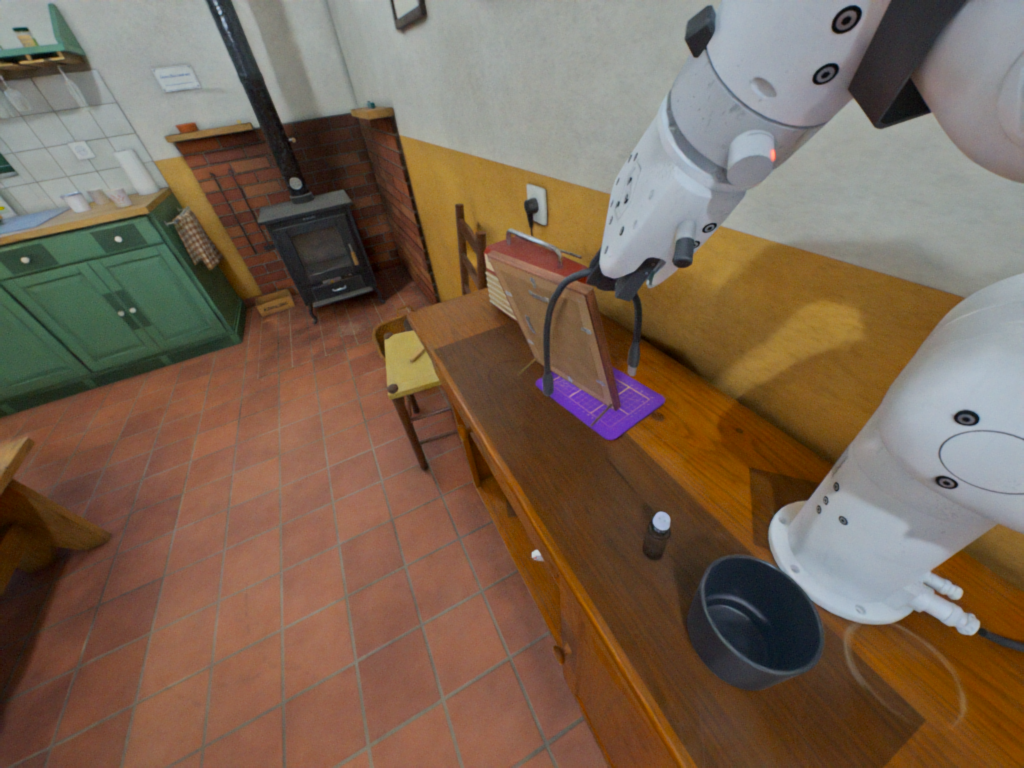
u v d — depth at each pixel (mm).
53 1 1845
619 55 567
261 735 961
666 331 696
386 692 1005
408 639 1096
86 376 2271
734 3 152
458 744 911
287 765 912
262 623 1170
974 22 105
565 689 971
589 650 549
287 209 2323
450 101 1186
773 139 172
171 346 2377
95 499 1629
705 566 400
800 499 446
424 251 2279
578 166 748
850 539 320
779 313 493
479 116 1047
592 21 588
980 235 313
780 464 485
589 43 609
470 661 1039
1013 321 183
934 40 114
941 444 183
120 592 1293
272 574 1289
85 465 1800
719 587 352
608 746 695
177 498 1586
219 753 941
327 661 1074
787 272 465
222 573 1310
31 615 1261
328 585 1241
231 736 965
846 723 298
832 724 298
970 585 360
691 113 184
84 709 1040
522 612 1120
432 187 1711
